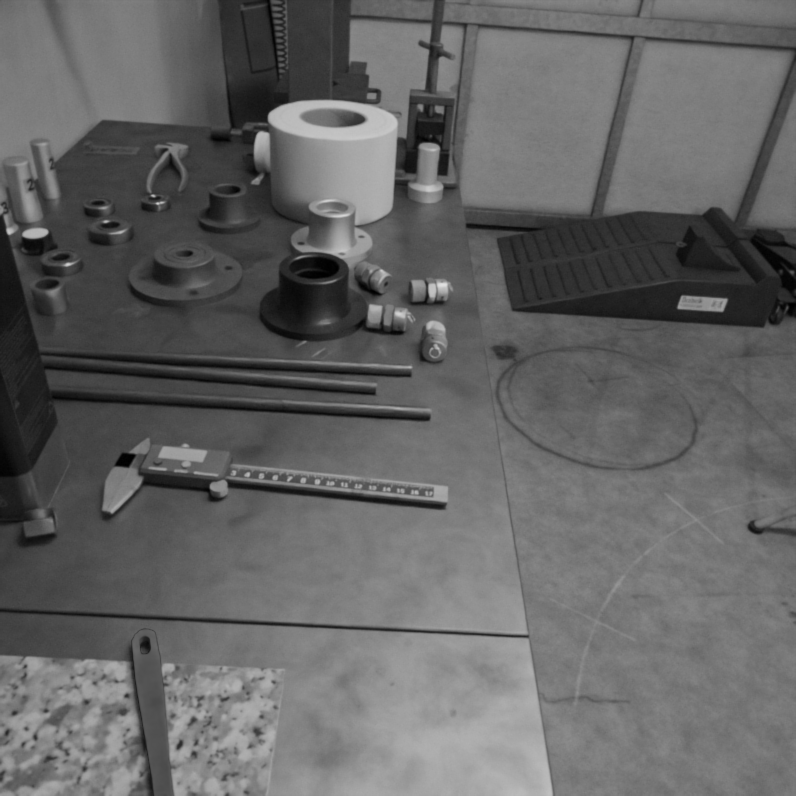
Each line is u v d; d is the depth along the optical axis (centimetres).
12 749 36.5
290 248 83.4
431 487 52.7
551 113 284.6
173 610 43.9
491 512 52.1
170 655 41.5
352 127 85.7
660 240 274.2
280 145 85.3
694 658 149.2
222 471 51.8
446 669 41.9
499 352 236.0
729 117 284.8
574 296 255.0
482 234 308.0
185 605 44.2
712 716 139.2
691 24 262.6
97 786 35.3
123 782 35.5
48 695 38.8
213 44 191.3
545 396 218.4
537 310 257.2
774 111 283.3
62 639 41.8
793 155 293.2
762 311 255.9
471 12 261.1
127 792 35.2
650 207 306.7
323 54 129.5
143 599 44.4
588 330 250.7
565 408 214.2
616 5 262.2
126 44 129.2
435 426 59.5
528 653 43.1
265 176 100.5
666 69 274.7
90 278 75.0
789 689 145.0
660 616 157.0
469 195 304.5
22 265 76.2
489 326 248.5
